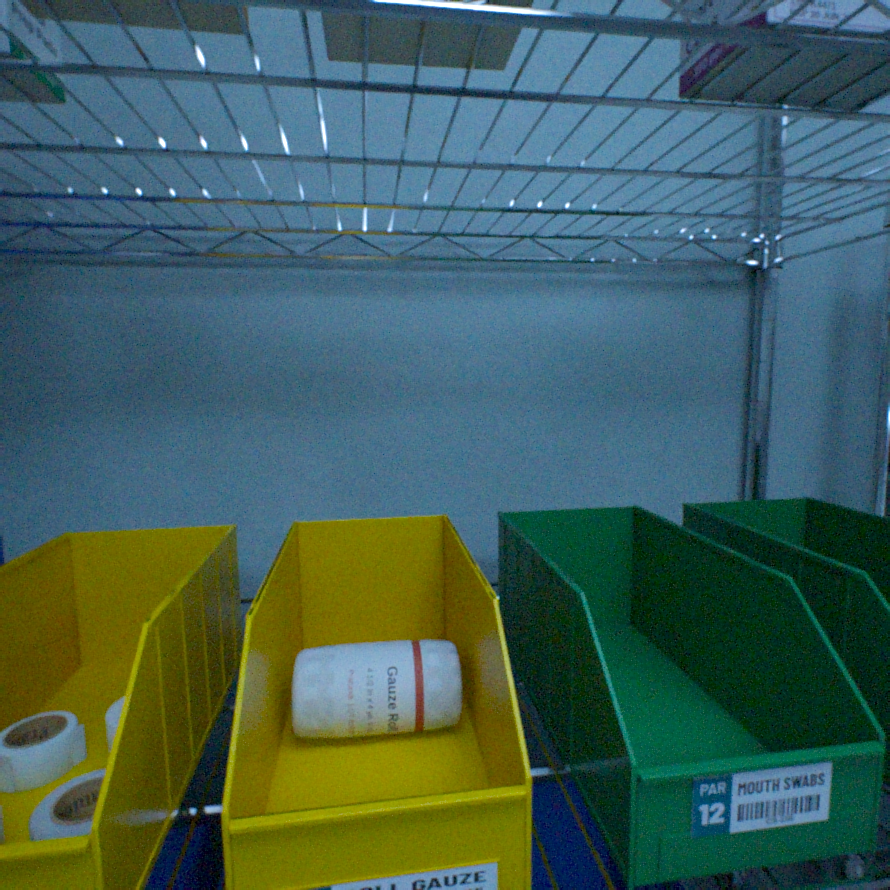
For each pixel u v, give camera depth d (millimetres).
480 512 703
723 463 744
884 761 348
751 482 727
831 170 718
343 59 292
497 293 675
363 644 405
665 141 683
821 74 308
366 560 519
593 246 667
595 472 719
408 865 260
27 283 601
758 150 701
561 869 702
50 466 625
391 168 641
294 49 612
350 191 637
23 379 611
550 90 656
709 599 434
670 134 683
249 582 672
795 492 765
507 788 262
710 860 282
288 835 249
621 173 441
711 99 339
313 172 629
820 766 285
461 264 665
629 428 719
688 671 466
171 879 288
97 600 488
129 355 624
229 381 642
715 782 277
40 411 617
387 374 667
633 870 278
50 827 285
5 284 598
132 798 272
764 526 575
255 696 308
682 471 737
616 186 681
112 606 491
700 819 278
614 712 289
